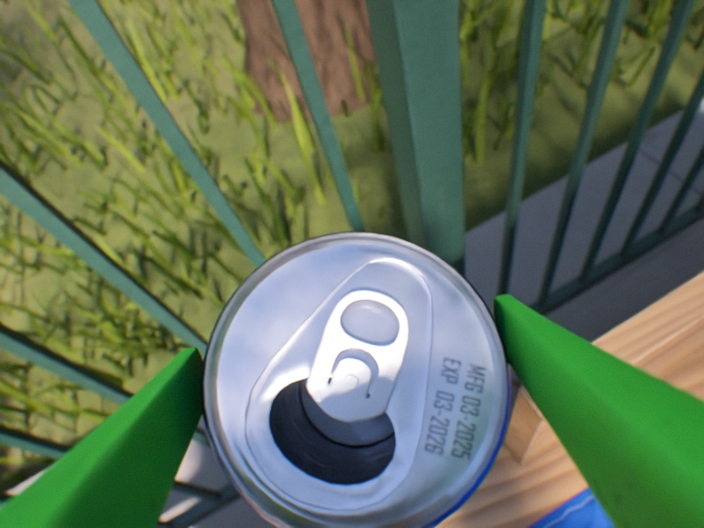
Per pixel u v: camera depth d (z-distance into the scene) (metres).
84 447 0.064
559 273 1.283
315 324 0.088
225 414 0.083
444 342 0.087
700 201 1.100
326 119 0.419
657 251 1.259
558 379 0.069
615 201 0.843
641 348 0.221
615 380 0.058
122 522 0.062
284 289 0.089
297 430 0.146
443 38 0.388
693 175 0.939
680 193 0.993
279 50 1.775
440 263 0.089
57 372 0.486
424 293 0.090
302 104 1.884
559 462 0.309
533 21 0.449
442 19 0.374
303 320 0.088
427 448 0.082
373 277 0.090
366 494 0.080
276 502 0.080
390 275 0.091
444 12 0.370
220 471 1.175
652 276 1.224
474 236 1.404
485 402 0.084
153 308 0.486
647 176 1.396
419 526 0.077
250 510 1.111
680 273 1.213
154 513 0.071
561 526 0.289
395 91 0.434
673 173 1.383
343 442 0.185
